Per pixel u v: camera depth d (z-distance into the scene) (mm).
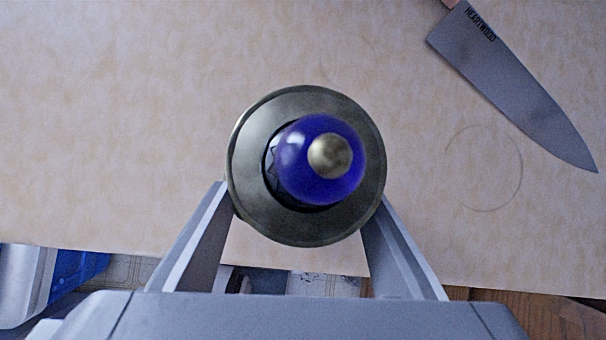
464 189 182
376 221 90
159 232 158
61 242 152
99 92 157
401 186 177
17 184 150
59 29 156
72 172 153
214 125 164
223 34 167
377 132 89
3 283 609
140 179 158
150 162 159
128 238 155
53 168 152
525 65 192
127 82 159
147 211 157
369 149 89
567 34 197
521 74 183
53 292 720
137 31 161
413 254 73
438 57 184
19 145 151
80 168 154
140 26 161
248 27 169
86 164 155
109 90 158
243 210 83
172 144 161
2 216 148
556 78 194
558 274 188
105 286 984
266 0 171
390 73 179
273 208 84
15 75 152
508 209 185
